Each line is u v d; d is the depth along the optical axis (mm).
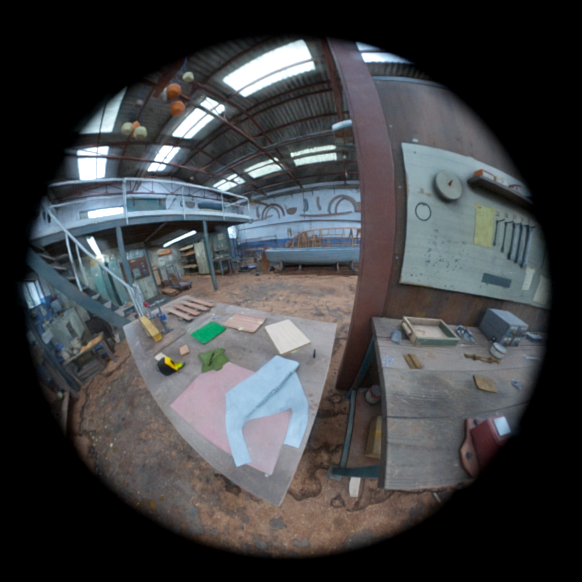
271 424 301
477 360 234
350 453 459
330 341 629
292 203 9178
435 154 230
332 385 1104
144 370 418
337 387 1048
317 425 785
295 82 1241
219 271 5950
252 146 4400
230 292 3716
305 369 492
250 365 521
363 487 301
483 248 271
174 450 479
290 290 3551
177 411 294
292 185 8420
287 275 4952
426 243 440
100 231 1113
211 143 3710
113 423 408
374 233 535
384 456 149
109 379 807
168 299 3568
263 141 4117
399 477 88
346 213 7969
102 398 547
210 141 3510
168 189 5301
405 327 501
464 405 144
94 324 1098
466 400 151
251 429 284
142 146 1839
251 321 822
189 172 5404
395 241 525
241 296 3376
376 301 654
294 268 6165
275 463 197
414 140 253
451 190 259
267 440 255
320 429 751
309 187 8149
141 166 2843
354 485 327
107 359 1075
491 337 260
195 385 407
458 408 149
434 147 220
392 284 610
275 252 4656
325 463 509
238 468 177
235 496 296
